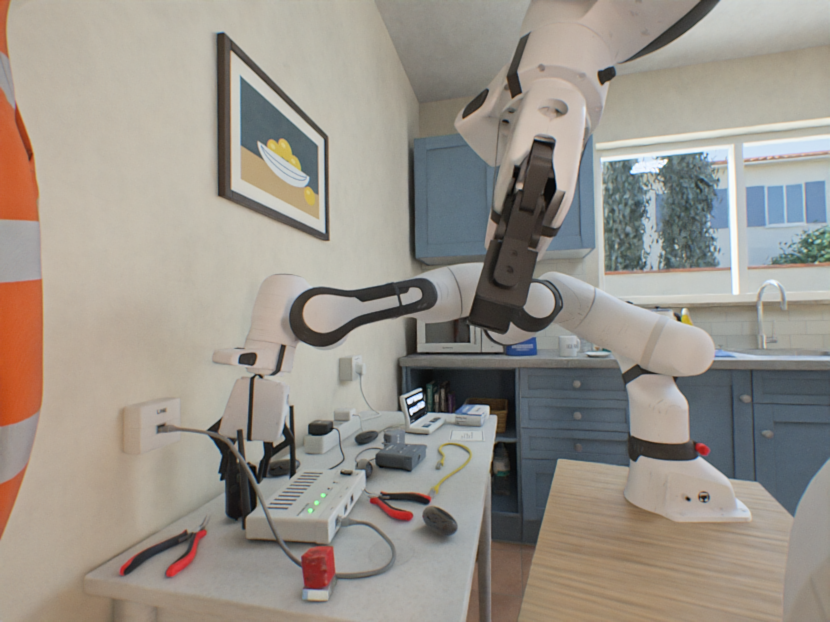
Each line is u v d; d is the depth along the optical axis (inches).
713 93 86.45
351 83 57.94
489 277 9.56
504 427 75.61
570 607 20.91
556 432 70.11
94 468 21.48
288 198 40.04
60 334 20.00
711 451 64.92
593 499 33.41
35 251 13.44
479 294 9.41
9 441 12.76
